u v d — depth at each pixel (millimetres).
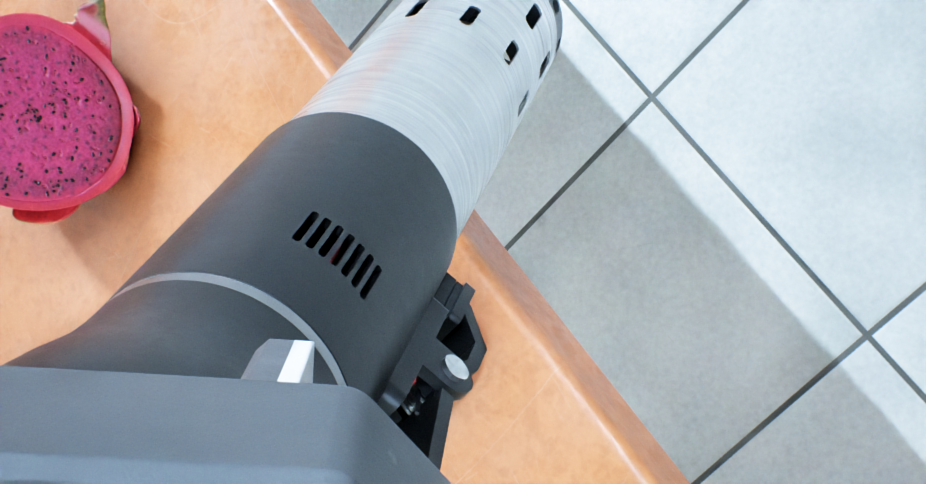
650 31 1355
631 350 1352
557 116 1405
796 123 1274
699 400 1313
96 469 136
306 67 627
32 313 716
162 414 147
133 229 681
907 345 1215
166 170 671
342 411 150
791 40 1280
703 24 1326
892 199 1226
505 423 565
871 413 1229
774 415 1275
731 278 1301
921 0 1221
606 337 1367
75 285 700
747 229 1295
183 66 667
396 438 155
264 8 642
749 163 1296
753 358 1287
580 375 557
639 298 1350
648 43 1355
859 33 1248
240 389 154
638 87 1359
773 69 1288
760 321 1285
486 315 572
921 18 1220
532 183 1418
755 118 1295
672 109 1339
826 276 1254
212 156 655
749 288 1291
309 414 149
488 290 572
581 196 1387
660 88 1346
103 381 154
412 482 150
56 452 136
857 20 1249
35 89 644
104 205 692
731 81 1309
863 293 1236
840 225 1249
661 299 1337
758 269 1288
